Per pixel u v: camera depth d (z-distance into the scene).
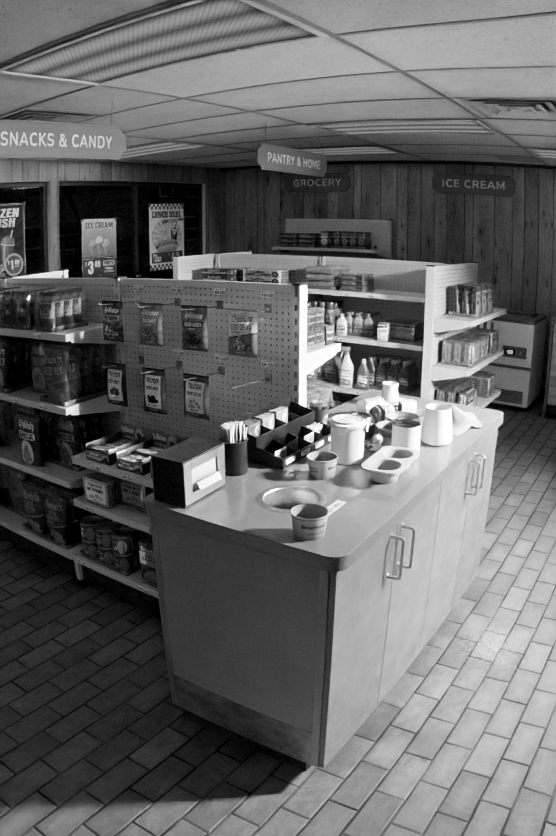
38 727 1.907
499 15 1.645
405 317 4.283
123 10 1.655
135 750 1.849
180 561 1.730
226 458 1.871
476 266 4.334
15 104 2.825
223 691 1.800
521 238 5.750
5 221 5.178
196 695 1.877
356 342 4.152
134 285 2.738
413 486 1.806
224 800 1.653
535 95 2.646
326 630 1.517
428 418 2.110
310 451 2.056
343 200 6.658
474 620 2.570
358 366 4.578
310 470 1.861
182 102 3.226
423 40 1.975
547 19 1.637
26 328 2.772
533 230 5.660
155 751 1.851
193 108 3.426
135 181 6.329
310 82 2.783
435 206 6.133
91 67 2.271
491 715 1.981
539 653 2.301
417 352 4.304
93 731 1.920
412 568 1.922
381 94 2.999
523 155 4.906
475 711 2.012
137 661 2.326
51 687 2.127
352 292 4.125
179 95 3.024
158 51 2.126
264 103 3.339
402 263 4.183
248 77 2.670
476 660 2.301
